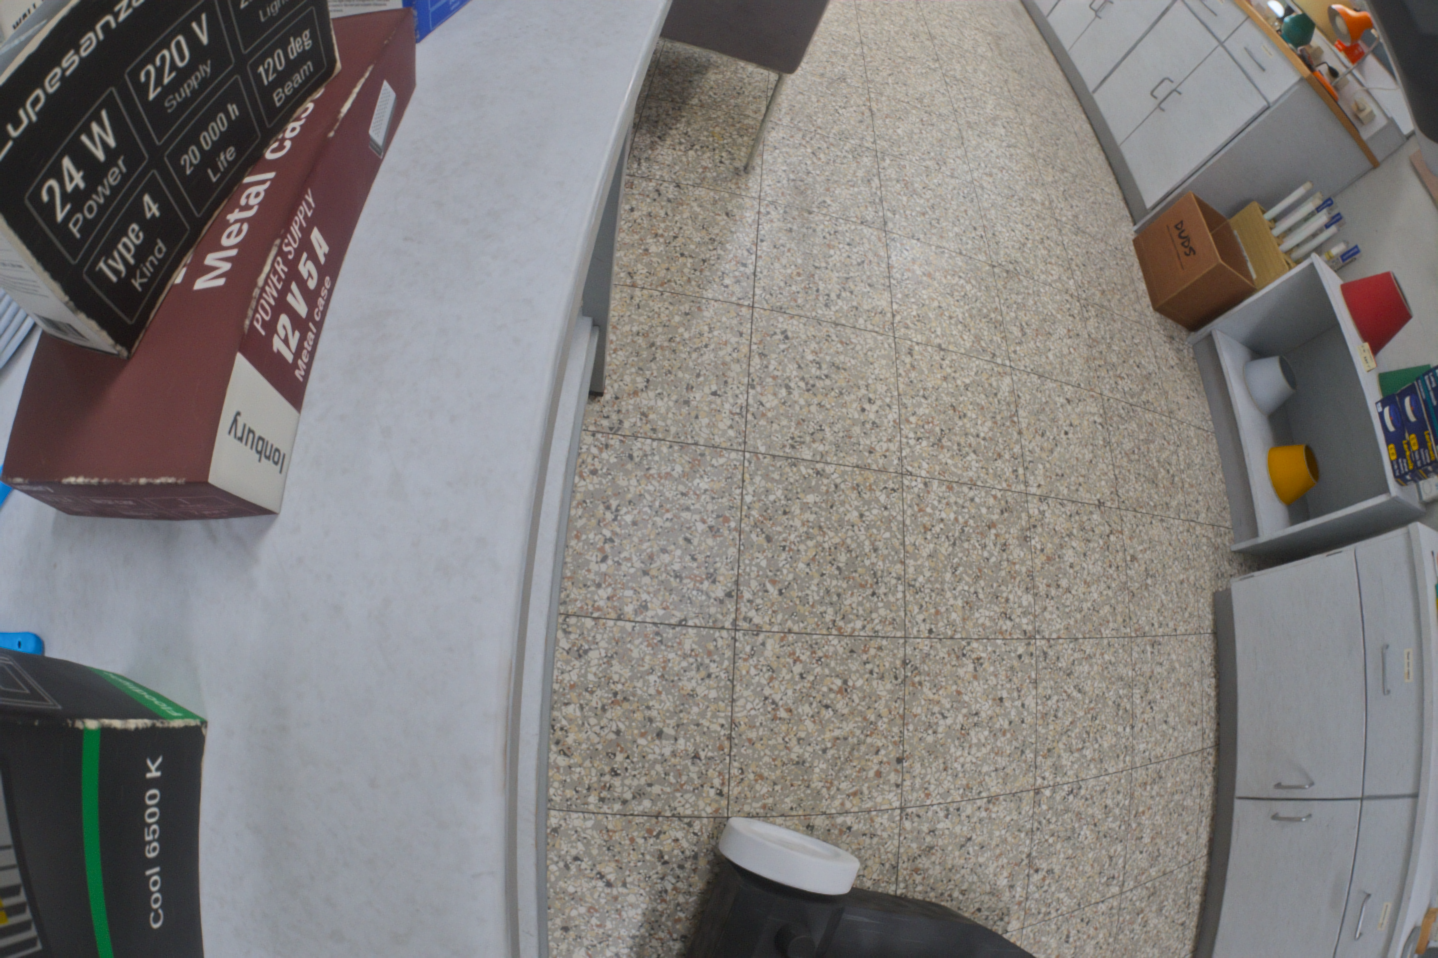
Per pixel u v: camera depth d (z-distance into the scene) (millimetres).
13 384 93
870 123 1394
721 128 1236
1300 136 1043
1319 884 695
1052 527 1161
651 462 963
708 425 1009
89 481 80
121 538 109
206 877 92
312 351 144
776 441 1036
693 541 945
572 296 179
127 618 105
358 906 108
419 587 140
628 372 996
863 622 986
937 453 1126
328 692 125
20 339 92
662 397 1000
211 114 84
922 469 1105
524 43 206
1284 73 915
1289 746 910
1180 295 1442
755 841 685
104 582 103
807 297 1147
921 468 1105
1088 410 1297
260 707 116
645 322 1032
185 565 117
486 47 200
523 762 575
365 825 117
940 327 1225
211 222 105
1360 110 876
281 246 115
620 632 873
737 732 877
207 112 82
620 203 567
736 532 969
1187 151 1354
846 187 1281
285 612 126
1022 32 2014
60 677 62
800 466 1035
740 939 611
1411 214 893
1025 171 1547
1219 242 1450
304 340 138
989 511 1124
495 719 137
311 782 115
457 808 127
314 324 143
